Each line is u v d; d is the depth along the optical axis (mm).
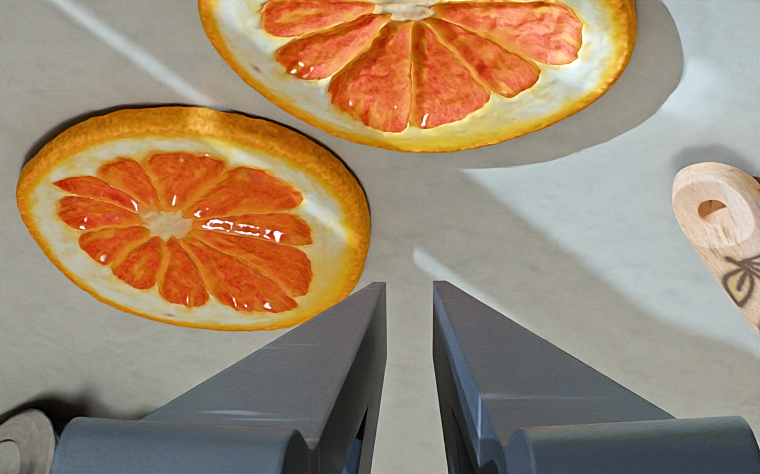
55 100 373
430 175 377
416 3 328
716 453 159
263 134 366
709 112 351
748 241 359
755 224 356
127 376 456
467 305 219
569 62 336
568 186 374
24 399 471
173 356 445
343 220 383
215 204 387
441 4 328
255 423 182
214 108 368
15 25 355
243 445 160
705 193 355
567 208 380
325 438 183
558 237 388
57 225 396
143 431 162
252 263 402
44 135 382
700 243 362
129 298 416
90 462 159
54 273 423
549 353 202
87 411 472
